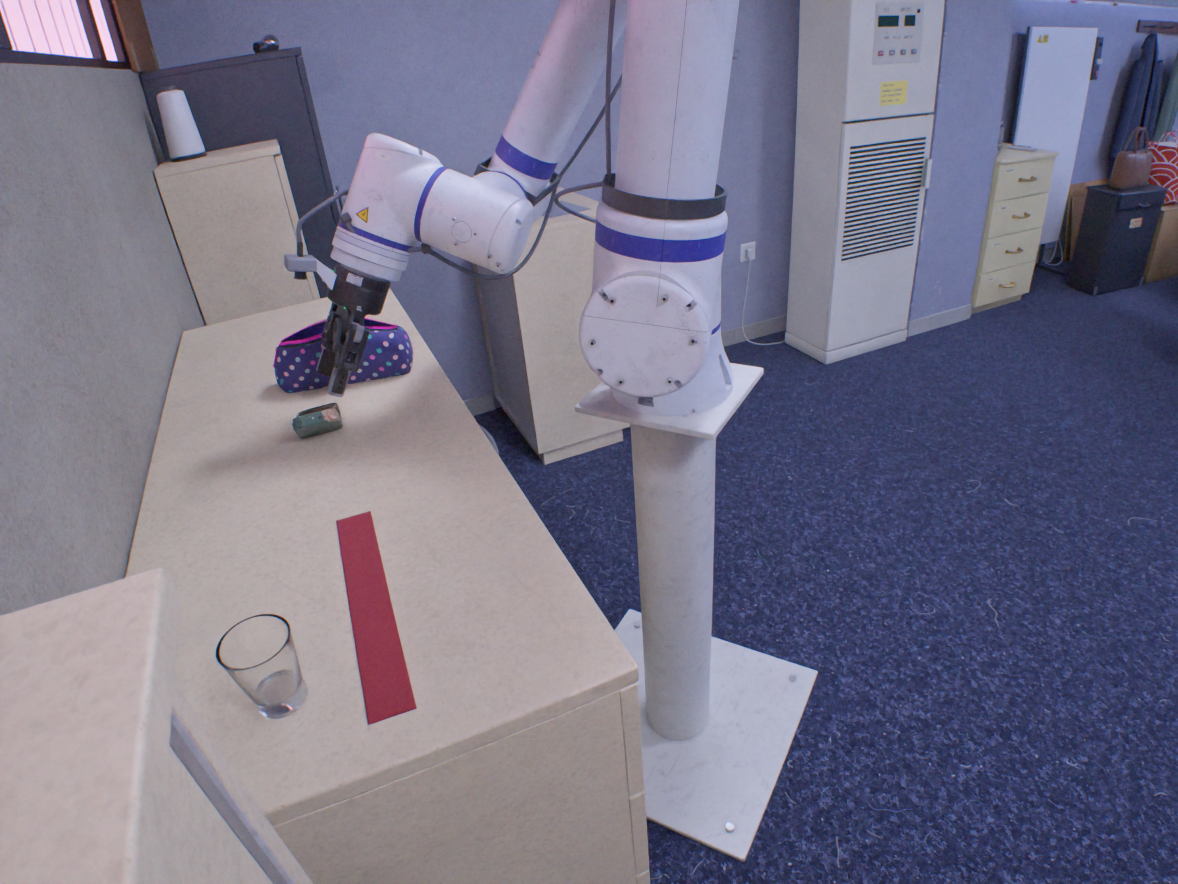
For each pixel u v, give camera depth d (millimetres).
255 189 1633
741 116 2851
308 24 2082
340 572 700
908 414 2683
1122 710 1466
